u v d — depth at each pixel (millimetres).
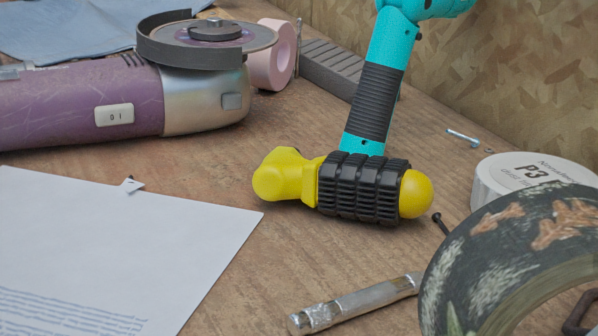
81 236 481
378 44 571
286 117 681
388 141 639
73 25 889
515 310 281
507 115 646
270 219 511
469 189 562
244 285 440
